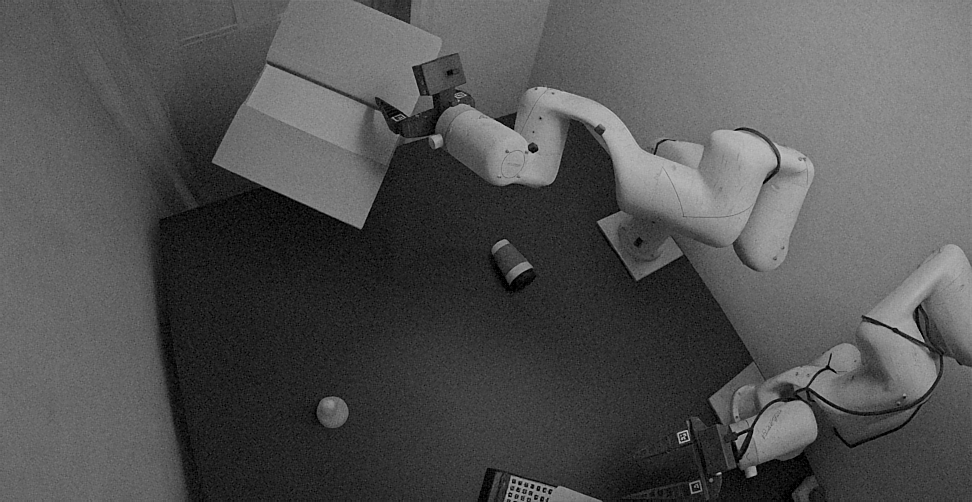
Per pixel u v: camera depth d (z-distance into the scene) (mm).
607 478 682
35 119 618
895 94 414
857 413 341
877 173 478
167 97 1324
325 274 945
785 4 569
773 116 669
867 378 344
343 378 815
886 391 306
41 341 486
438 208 1041
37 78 647
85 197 755
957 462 287
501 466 712
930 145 369
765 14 617
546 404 774
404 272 947
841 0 460
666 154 701
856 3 435
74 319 591
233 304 904
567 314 880
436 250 977
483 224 1014
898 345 299
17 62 582
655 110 981
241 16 1215
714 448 457
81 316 616
